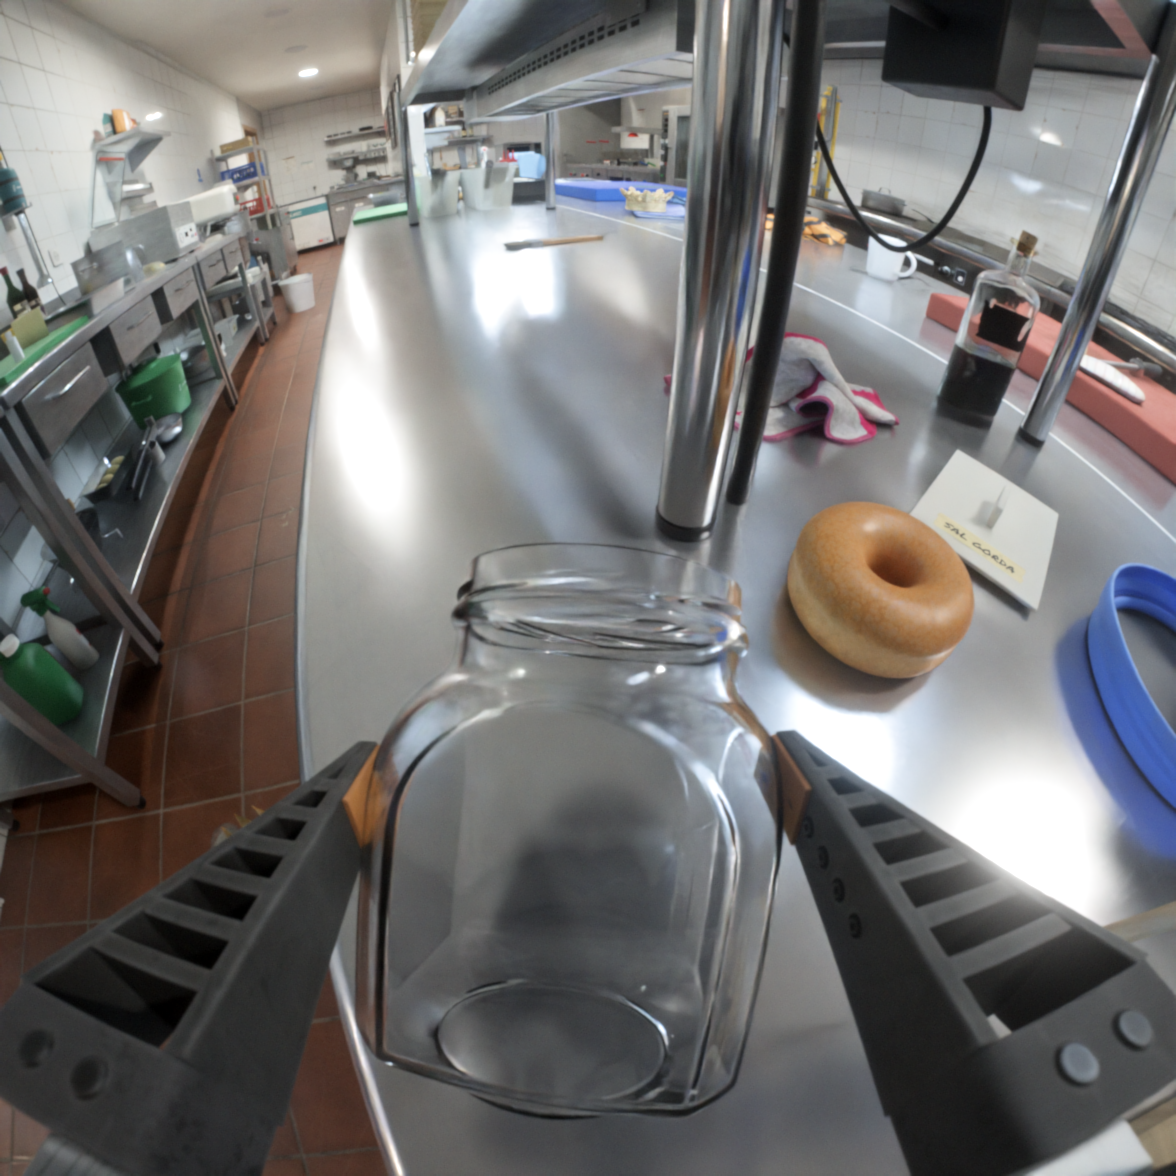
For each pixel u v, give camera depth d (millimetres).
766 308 207
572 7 407
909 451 340
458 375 416
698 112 129
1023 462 345
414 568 254
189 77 2280
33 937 594
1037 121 1325
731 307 177
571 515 281
